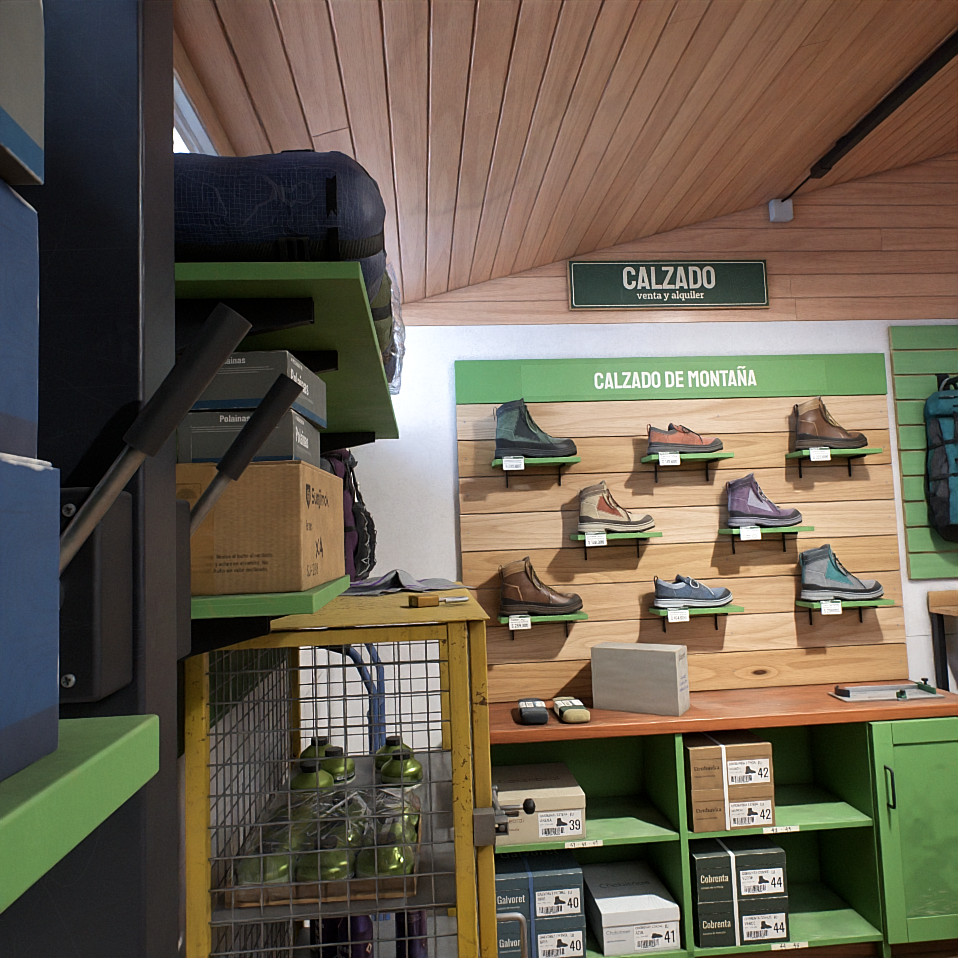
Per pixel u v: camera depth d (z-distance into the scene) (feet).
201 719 3.370
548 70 5.067
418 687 8.782
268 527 2.363
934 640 9.266
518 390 9.073
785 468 9.294
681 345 9.386
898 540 9.416
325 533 2.781
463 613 3.704
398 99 4.868
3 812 0.479
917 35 6.231
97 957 1.325
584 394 9.136
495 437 9.023
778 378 9.359
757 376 9.338
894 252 9.726
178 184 2.366
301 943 5.513
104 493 1.203
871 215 9.741
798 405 9.232
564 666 8.871
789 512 8.889
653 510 9.112
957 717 7.923
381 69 4.507
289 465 2.380
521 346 9.214
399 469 8.969
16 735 0.560
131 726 0.693
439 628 3.500
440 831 4.328
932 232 9.794
